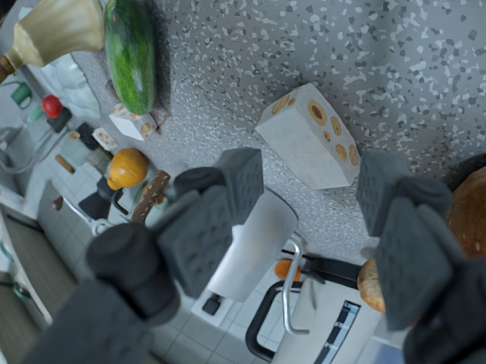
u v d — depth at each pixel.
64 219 0.546
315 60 0.070
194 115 0.149
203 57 0.097
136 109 0.128
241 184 0.053
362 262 0.220
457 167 0.062
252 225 0.172
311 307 0.248
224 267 0.159
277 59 0.079
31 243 0.398
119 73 0.093
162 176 0.209
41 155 0.699
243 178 0.052
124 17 0.065
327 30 0.057
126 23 0.068
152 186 0.203
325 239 0.218
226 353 0.378
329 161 0.081
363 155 0.054
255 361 0.366
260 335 0.401
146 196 0.198
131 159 0.299
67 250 0.493
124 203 0.580
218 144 0.167
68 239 0.512
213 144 0.172
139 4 0.067
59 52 0.093
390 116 0.070
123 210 0.369
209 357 0.371
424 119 0.060
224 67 0.097
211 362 0.364
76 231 0.528
